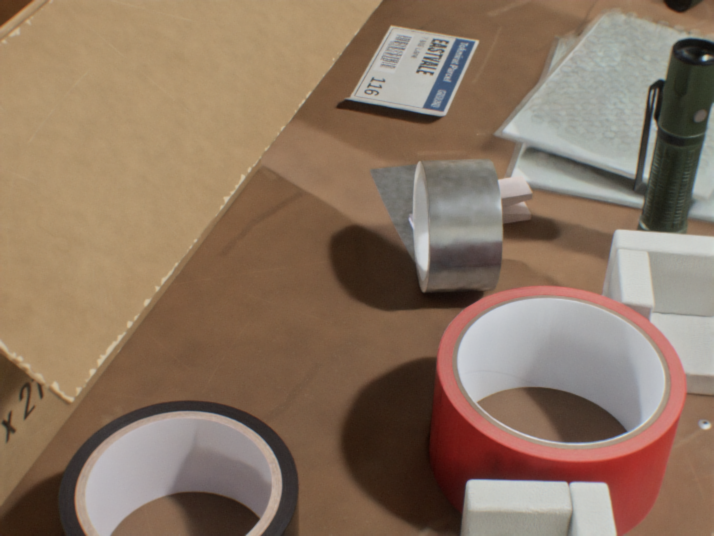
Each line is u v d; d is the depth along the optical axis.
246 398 0.610
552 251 0.704
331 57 0.566
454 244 0.628
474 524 0.494
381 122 0.802
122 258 0.440
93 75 0.475
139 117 0.479
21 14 0.476
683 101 0.618
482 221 0.627
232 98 0.514
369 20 0.905
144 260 0.445
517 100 0.826
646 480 0.532
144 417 0.532
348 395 0.613
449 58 0.864
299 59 0.552
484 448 0.520
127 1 0.507
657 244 0.618
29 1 0.746
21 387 0.545
